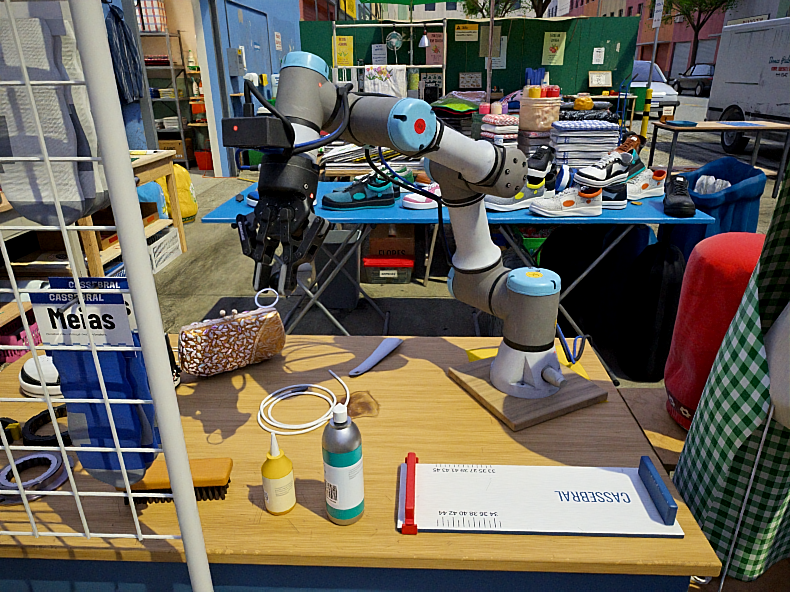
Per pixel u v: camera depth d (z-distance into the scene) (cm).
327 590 72.2
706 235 241.6
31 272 310.6
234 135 63.1
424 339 120.5
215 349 103.0
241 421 92.9
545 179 243.7
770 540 93.9
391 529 70.7
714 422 75.8
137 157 363.8
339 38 1108.5
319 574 71.2
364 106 71.1
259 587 72.5
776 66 739.5
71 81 43.9
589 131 306.7
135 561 71.6
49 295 54.1
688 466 83.6
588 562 66.0
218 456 84.5
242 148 64.6
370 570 70.6
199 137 795.0
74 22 41.2
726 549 97.0
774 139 749.5
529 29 1088.7
